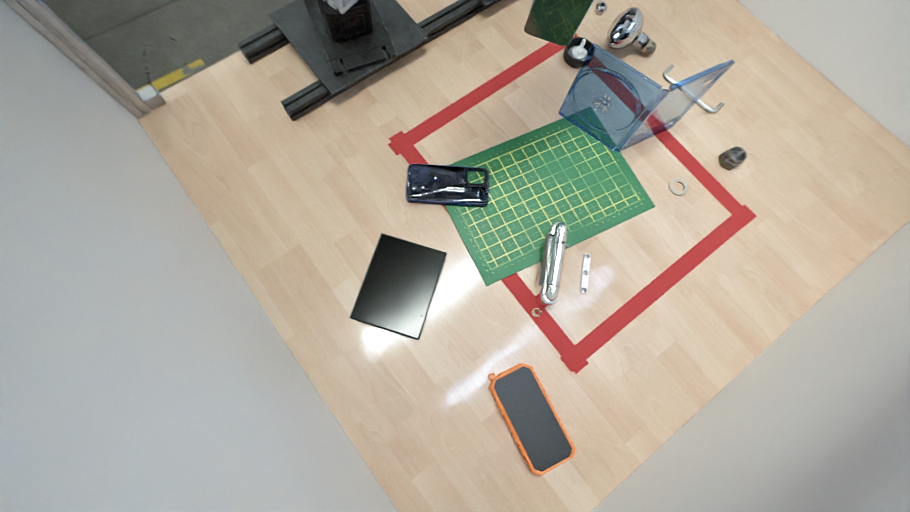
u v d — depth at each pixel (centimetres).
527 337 70.2
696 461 56.7
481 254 73.4
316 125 79.1
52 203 32.2
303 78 81.7
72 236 31.5
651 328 71.5
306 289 70.7
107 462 20.9
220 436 31.7
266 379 48.9
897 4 73.1
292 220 73.9
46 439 18.8
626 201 77.3
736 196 78.8
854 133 83.5
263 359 52.7
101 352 25.8
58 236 29.9
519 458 65.1
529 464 63.0
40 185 32.4
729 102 84.4
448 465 64.4
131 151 60.2
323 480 44.2
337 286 71.1
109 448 21.5
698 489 51.5
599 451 65.9
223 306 52.1
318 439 51.5
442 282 72.1
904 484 35.6
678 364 70.0
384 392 66.9
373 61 78.0
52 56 57.0
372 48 78.6
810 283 74.8
